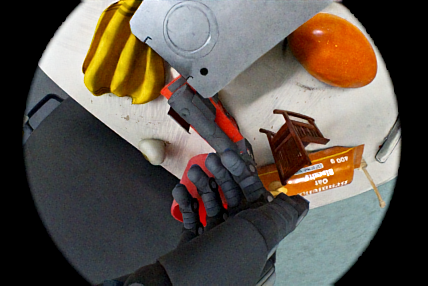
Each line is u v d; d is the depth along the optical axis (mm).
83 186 235
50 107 840
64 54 176
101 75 173
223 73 99
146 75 174
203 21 80
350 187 304
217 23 80
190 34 84
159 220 329
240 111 232
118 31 135
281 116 235
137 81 192
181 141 277
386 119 228
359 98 207
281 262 308
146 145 243
